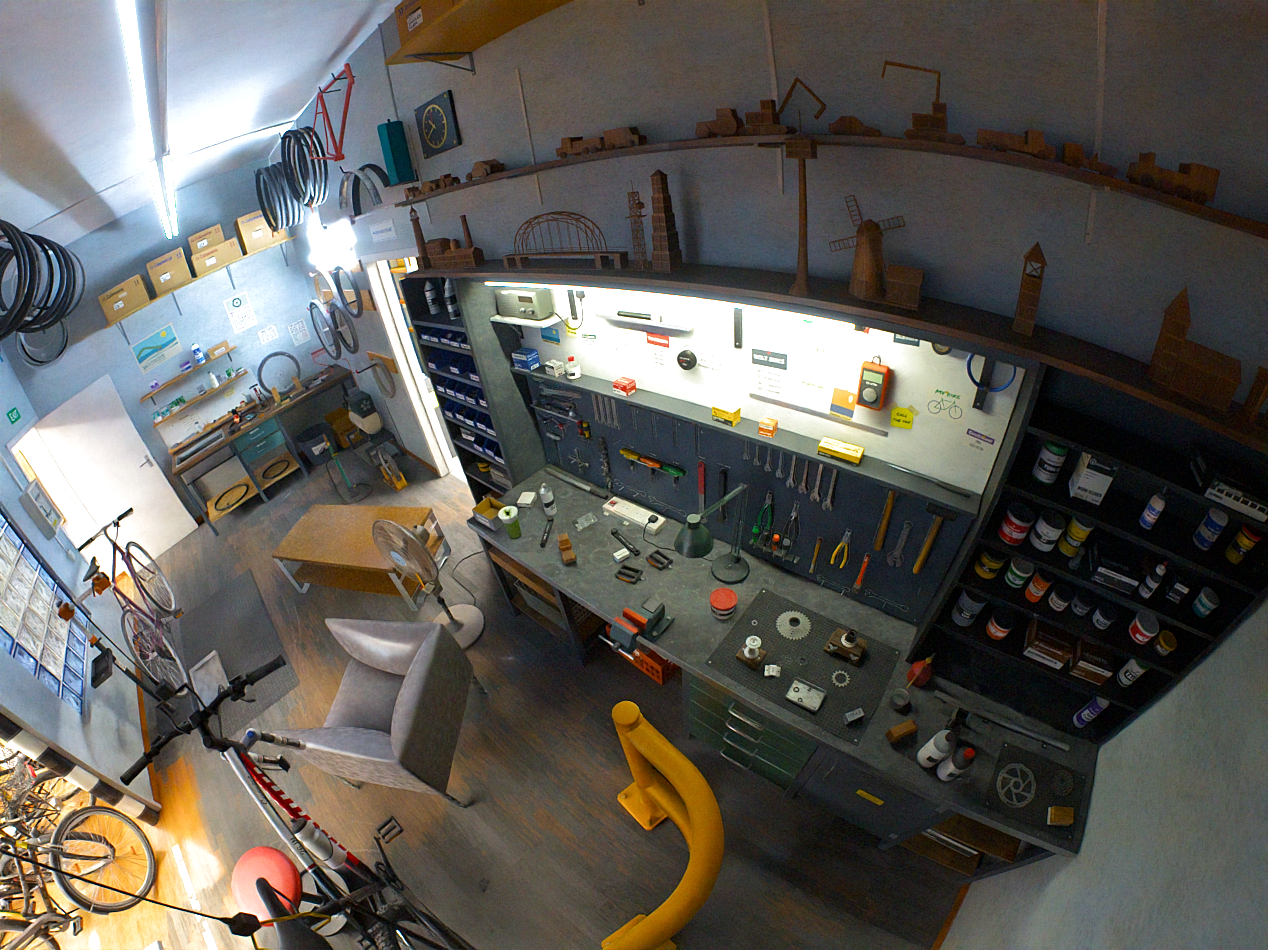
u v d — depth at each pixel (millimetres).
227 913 1231
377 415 4422
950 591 1136
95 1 414
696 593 1809
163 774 1852
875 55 696
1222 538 538
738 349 1464
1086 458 751
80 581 2302
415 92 1720
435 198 2090
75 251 2320
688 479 1947
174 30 763
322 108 2130
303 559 2866
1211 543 523
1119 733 790
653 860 1611
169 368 3558
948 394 1054
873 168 884
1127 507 727
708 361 1573
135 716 2078
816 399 1363
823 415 1373
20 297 1010
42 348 2263
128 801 1430
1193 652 574
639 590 1863
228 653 2723
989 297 858
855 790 1317
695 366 1624
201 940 1057
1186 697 550
